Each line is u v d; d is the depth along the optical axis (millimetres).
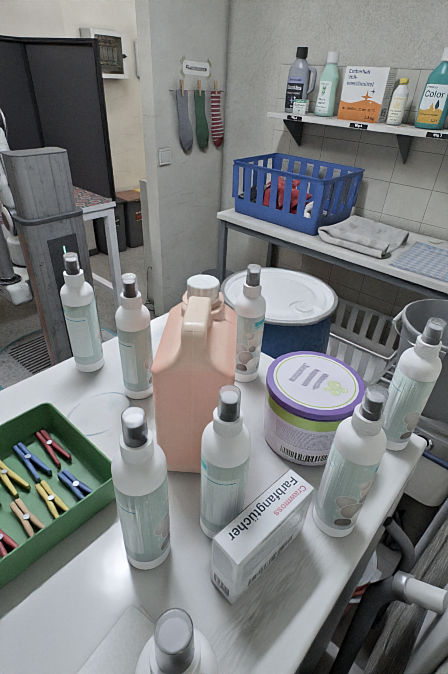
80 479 518
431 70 1634
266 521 395
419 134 1561
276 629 392
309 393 519
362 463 394
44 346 1976
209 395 449
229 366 444
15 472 522
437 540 1017
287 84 1914
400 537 593
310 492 426
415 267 1536
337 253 1666
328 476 436
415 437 612
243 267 2779
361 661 1190
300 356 587
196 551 451
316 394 518
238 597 409
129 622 388
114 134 3490
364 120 1742
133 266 3437
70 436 550
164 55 1940
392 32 1677
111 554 444
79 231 1471
